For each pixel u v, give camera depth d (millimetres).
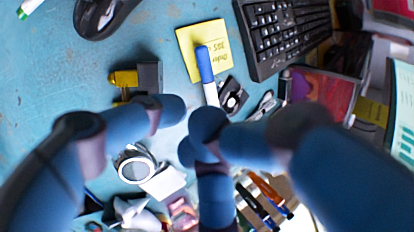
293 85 314
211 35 172
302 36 244
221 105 222
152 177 204
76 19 83
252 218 398
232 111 244
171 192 234
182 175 243
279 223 341
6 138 70
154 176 205
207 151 56
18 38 57
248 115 277
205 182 55
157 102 67
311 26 253
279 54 228
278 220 349
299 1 212
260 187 220
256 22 181
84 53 114
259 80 222
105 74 134
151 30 142
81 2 75
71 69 111
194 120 57
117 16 104
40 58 85
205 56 158
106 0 84
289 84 274
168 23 147
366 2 309
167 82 175
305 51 269
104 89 139
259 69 215
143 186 198
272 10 189
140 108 55
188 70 175
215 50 183
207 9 162
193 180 270
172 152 219
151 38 145
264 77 225
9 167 73
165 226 233
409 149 77
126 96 141
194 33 161
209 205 51
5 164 68
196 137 58
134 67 148
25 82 80
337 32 412
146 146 192
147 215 213
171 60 167
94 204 165
